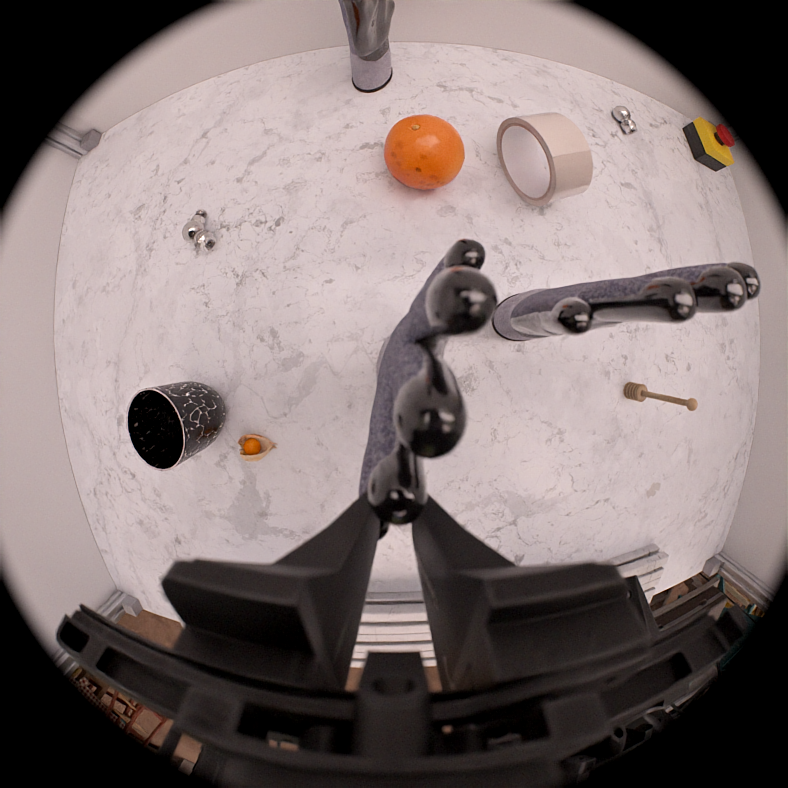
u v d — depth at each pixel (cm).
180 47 17.1
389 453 9.9
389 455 9.7
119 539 35.7
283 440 32.7
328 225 29.5
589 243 29.2
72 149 23.3
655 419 32.0
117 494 34.4
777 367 26.2
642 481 33.2
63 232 28.6
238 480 33.5
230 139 27.6
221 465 33.3
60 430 32.6
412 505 8.4
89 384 32.1
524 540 34.3
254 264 30.0
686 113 23.3
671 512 34.0
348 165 28.4
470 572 5.9
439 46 25.0
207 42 18.2
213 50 20.1
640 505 33.7
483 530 34.0
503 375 31.5
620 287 11.0
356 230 29.5
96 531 35.8
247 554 35.0
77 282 29.9
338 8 17.9
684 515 34.2
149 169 27.8
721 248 28.0
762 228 23.1
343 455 32.8
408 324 13.4
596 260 29.4
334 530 8.3
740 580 26.8
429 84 26.4
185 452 23.0
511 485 33.2
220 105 26.5
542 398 31.8
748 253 27.6
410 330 13.8
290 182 28.7
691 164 26.0
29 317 25.4
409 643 32.6
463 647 5.3
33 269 24.5
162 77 21.1
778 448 25.7
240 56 23.1
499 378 31.5
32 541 22.3
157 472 33.7
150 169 27.8
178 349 31.4
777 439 26.1
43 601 20.1
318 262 30.0
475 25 20.7
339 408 32.1
